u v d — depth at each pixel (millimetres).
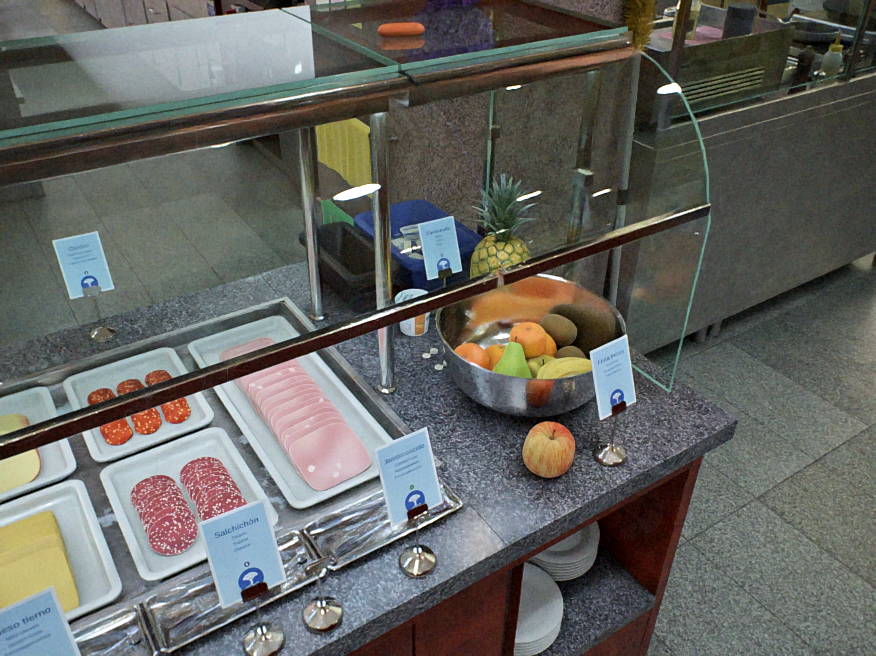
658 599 1505
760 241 2775
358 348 1384
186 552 1031
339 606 927
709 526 2214
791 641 1910
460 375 1188
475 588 1072
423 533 1034
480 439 1189
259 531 835
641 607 1465
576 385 1138
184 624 888
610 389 1095
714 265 2679
